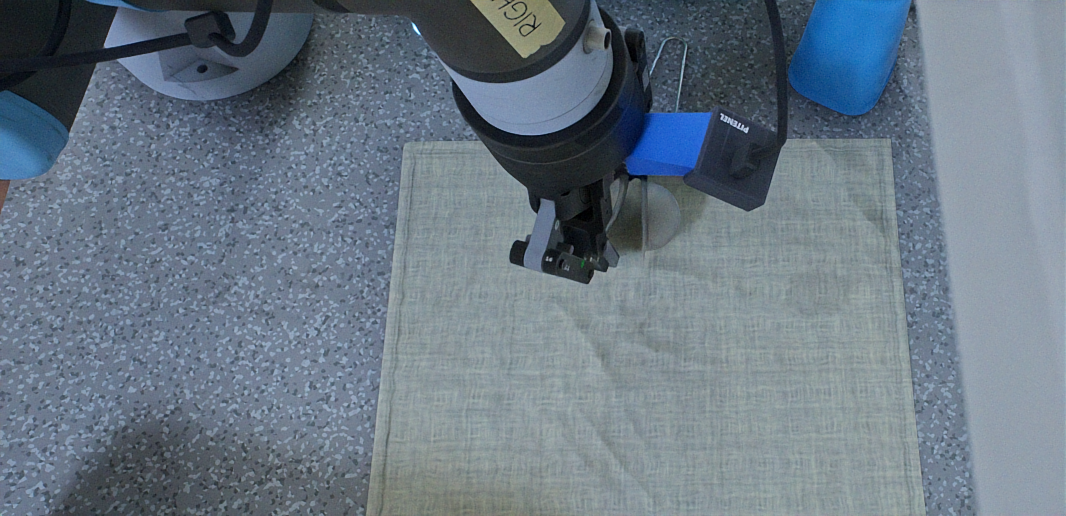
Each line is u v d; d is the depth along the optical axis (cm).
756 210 54.6
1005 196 6.5
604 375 50.8
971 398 7.3
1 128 37.4
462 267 52.9
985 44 6.9
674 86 57.6
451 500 48.3
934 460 49.6
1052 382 5.7
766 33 59.1
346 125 56.1
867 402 50.6
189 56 54.3
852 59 52.2
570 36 30.8
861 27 49.6
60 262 52.6
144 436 49.2
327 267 52.8
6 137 37.8
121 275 52.4
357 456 49.1
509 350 51.2
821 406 50.4
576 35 31.2
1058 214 5.9
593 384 50.6
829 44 52.1
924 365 51.5
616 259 50.1
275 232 53.5
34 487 48.3
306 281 52.5
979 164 7.0
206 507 48.0
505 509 48.2
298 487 48.4
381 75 57.4
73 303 51.8
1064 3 6.4
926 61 8.5
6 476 48.5
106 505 48.0
